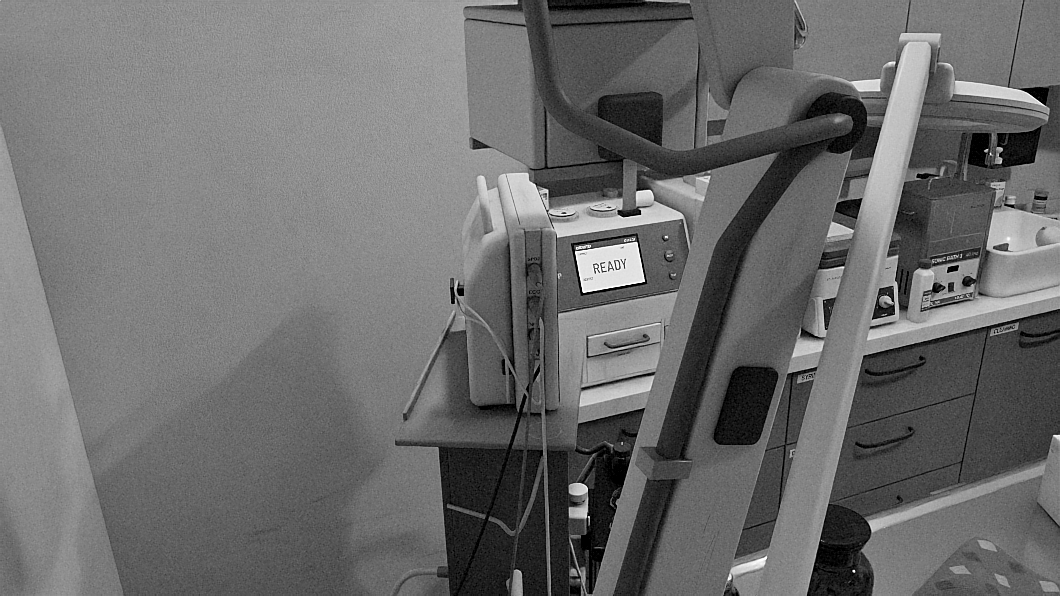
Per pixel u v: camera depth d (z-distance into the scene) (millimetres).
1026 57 2376
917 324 2225
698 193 1969
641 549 639
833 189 592
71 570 1082
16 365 988
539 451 1068
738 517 668
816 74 560
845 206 2544
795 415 2160
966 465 2521
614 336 1890
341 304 1394
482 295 1007
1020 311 2344
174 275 1274
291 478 1465
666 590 664
